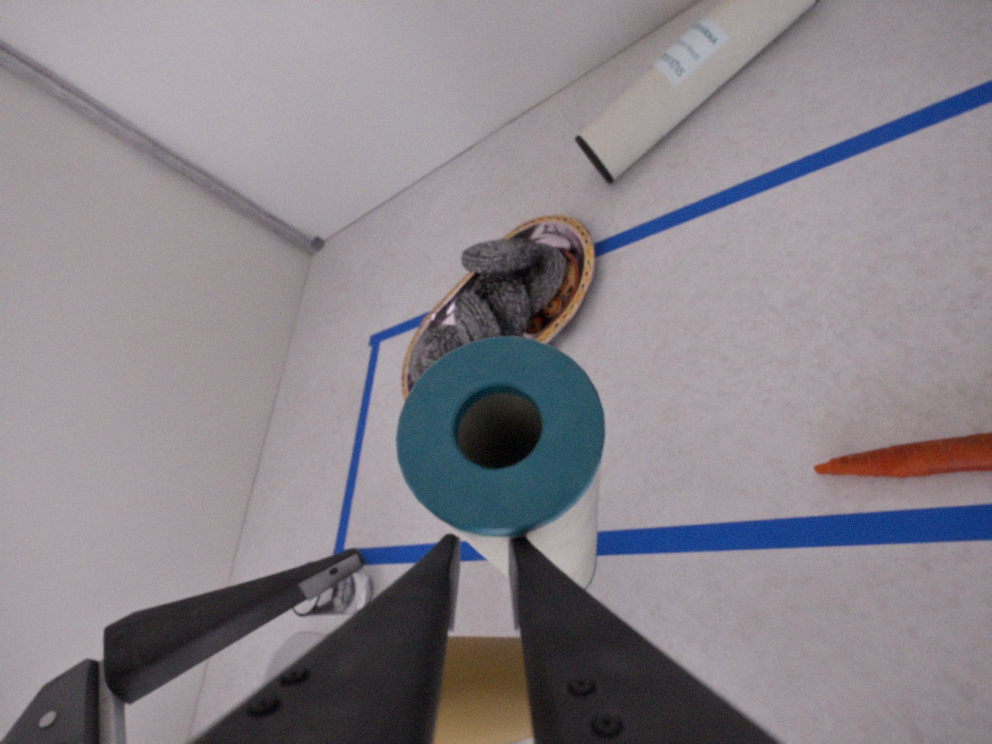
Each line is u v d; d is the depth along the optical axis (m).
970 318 0.332
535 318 0.575
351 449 0.707
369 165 0.849
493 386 0.160
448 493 0.145
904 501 0.319
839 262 0.395
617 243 0.543
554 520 0.142
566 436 0.147
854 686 0.302
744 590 0.355
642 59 0.626
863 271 0.382
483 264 0.523
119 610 0.669
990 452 0.287
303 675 0.076
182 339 0.806
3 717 0.568
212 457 0.803
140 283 0.775
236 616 0.233
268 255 0.961
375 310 0.804
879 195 0.395
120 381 0.727
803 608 0.330
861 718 0.295
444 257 0.738
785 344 0.398
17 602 0.596
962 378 0.323
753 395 0.399
